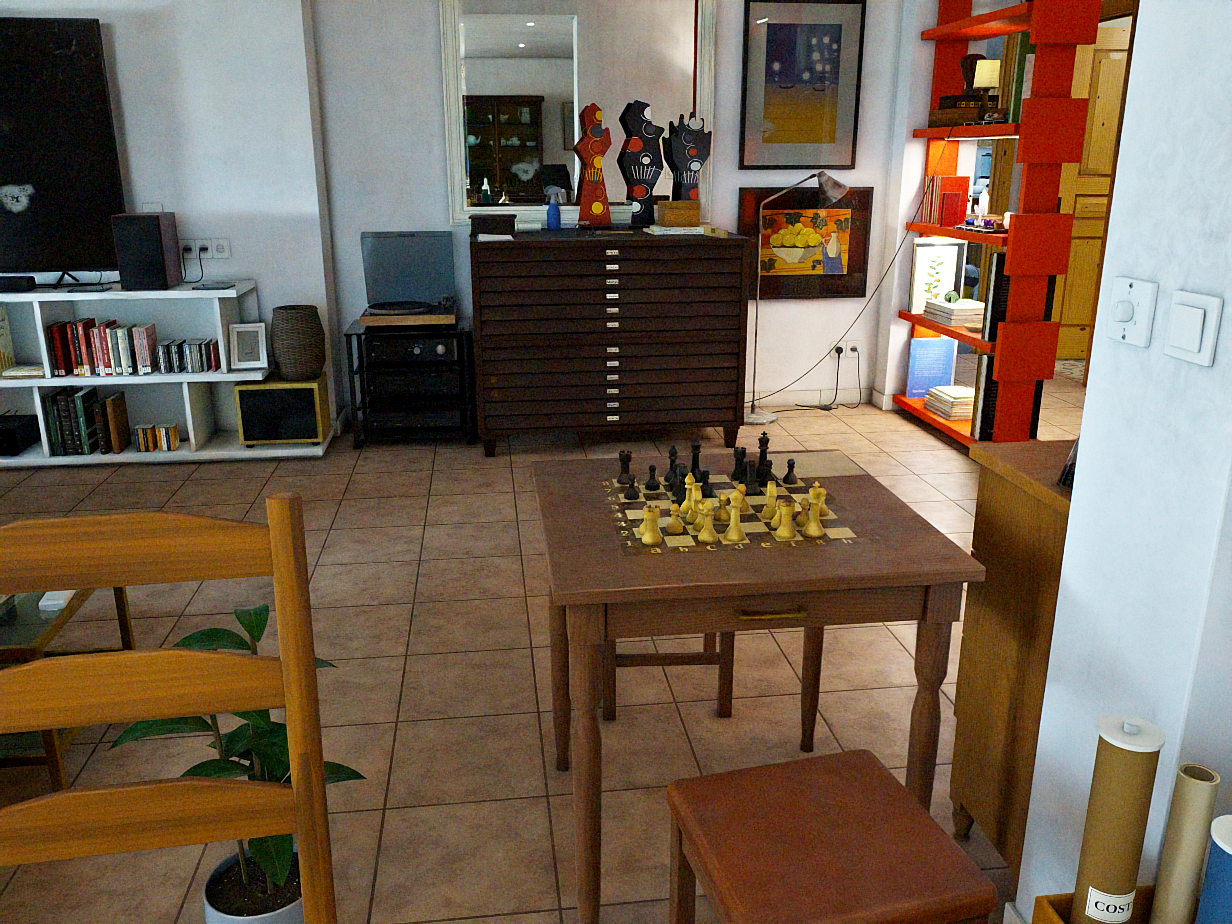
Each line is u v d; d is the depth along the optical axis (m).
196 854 1.966
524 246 4.271
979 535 1.836
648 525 1.625
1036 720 1.667
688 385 4.558
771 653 2.752
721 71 4.931
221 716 2.450
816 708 2.266
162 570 0.985
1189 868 1.207
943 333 4.728
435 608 3.031
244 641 1.560
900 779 2.196
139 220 4.154
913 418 5.197
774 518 1.699
